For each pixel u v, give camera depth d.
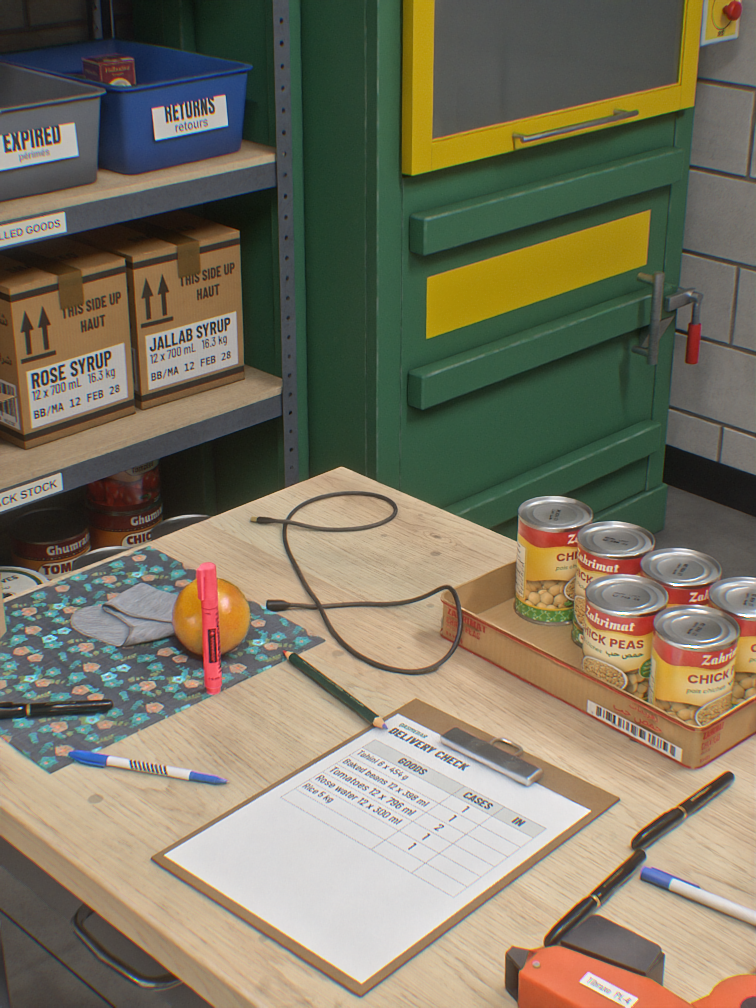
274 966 1.177
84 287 2.747
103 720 1.465
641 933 1.211
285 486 3.121
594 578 1.541
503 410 3.280
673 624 1.411
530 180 3.115
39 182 2.576
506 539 1.801
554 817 1.334
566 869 1.279
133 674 1.536
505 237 3.115
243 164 2.803
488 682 1.530
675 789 1.376
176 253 2.867
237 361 3.045
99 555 3.076
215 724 1.463
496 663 1.555
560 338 3.270
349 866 1.275
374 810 1.341
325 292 3.010
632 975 1.117
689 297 3.527
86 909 1.380
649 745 1.436
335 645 1.590
